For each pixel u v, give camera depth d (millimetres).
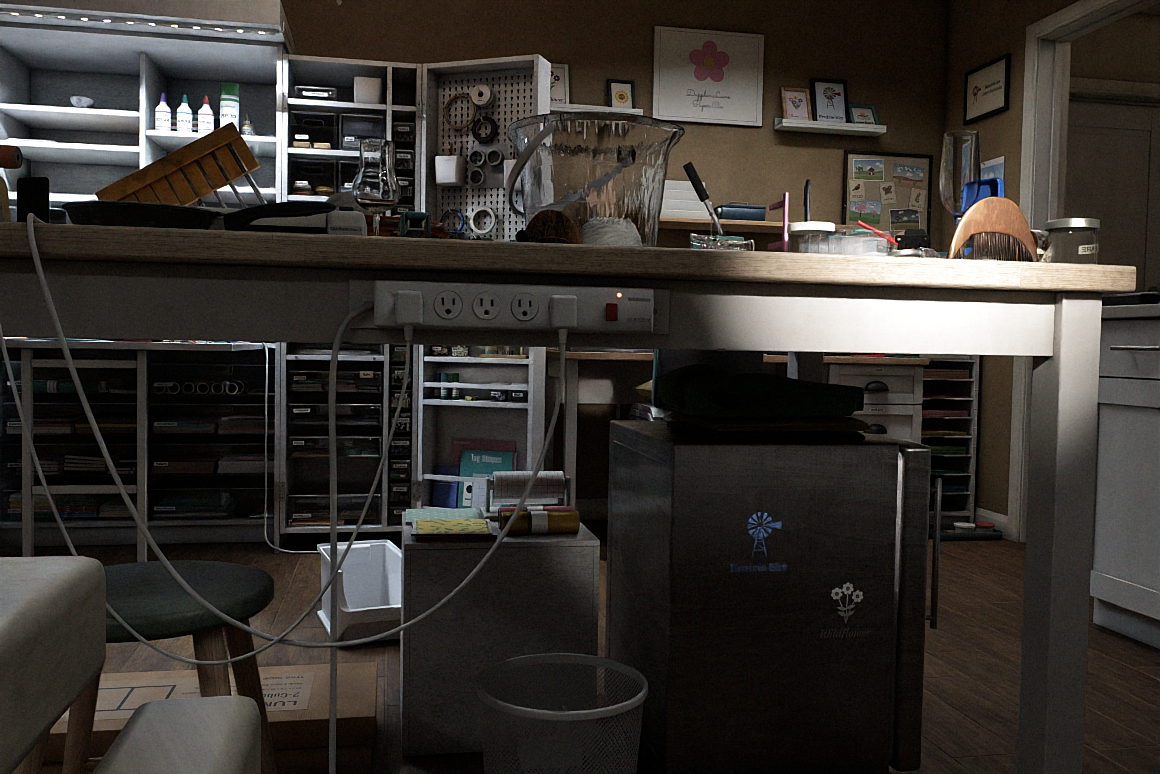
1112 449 2663
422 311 1139
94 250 1076
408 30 4090
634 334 1244
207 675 1158
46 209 1757
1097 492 2717
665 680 1620
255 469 3731
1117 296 2647
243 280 1150
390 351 3797
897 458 1672
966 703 2156
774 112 4413
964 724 2034
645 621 1756
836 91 4444
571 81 4231
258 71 3775
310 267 1165
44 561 164
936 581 1740
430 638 1824
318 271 1166
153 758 148
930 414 4234
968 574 3405
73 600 152
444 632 1829
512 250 1165
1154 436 2517
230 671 1932
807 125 4341
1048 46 3920
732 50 4343
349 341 1177
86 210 1184
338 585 2462
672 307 1252
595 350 3715
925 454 1681
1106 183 4872
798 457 1637
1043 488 1378
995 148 4189
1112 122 4862
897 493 1688
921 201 4558
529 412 3458
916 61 4534
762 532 1630
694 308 1258
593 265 1184
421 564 1815
